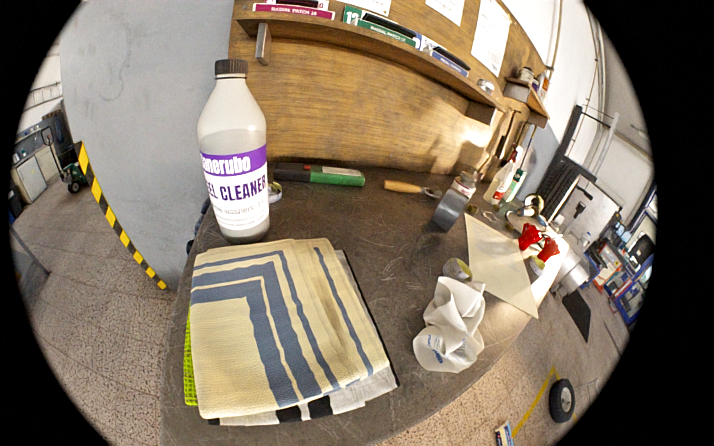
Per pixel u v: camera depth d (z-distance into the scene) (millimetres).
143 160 379
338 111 447
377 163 581
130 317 565
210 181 183
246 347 125
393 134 525
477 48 351
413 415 99
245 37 272
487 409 417
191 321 127
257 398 89
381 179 521
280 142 465
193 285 160
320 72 371
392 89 431
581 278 814
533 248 365
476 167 711
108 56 143
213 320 135
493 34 308
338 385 110
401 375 138
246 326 142
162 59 241
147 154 374
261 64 326
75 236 677
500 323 182
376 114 473
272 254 220
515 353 680
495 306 209
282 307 167
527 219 541
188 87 318
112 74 183
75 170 992
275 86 369
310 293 187
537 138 738
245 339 131
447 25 306
